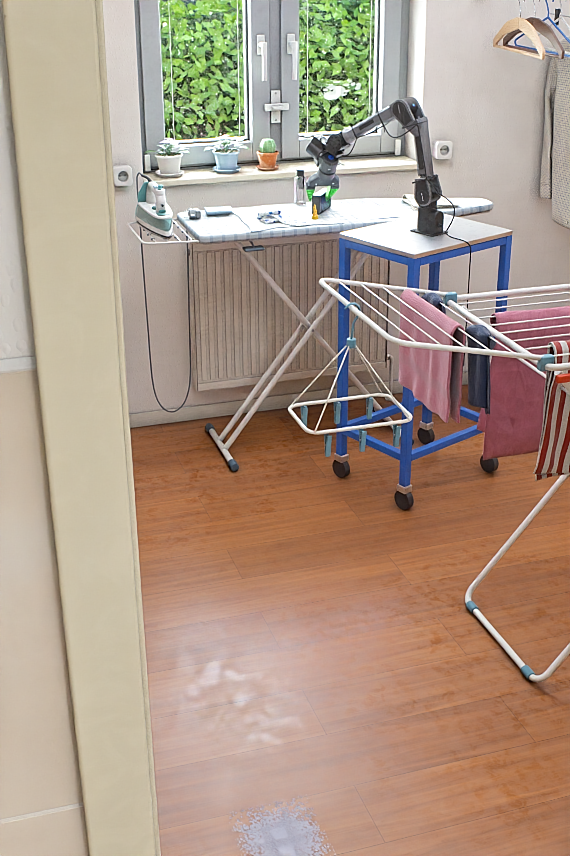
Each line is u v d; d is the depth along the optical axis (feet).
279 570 11.253
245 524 12.126
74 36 1.925
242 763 8.633
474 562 11.377
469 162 14.516
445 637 10.171
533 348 8.360
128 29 12.558
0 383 2.167
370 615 10.506
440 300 9.079
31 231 2.035
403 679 9.602
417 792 8.328
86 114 1.983
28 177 1.995
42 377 2.152
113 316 2.149
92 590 2.371
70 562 2.328
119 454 2.266
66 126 1.981
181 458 13.645
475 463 13.487
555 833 7.928
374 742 8.853
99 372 2.183
